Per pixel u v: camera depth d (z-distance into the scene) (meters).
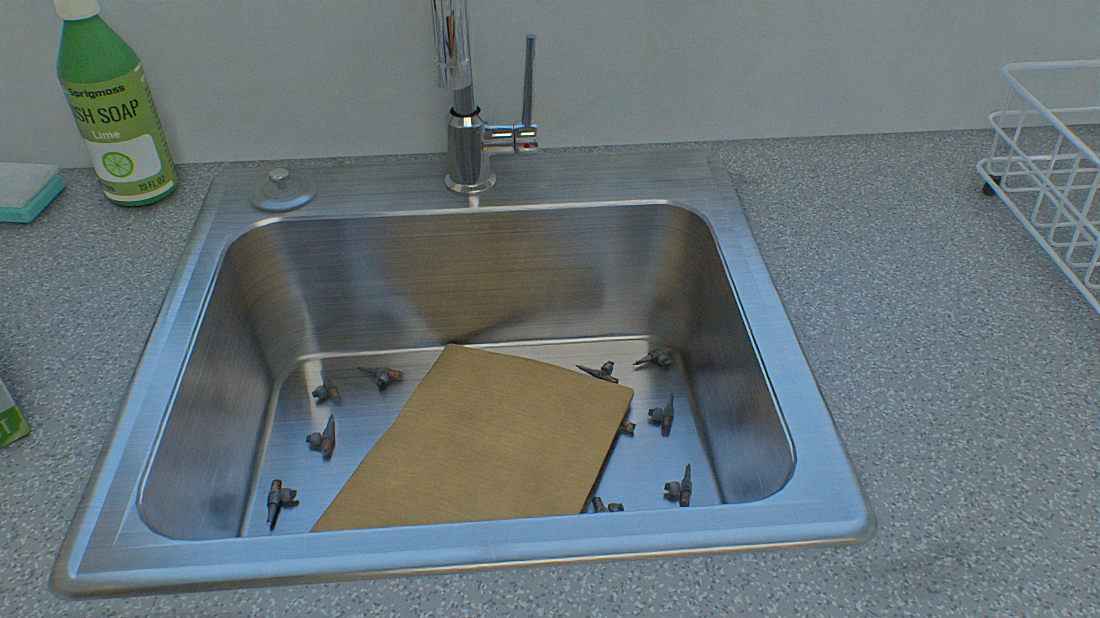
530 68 0.826
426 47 0.881
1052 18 0.915
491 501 0.787
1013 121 0.991
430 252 0.896
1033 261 0.805
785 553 0.568
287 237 0.872
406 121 0.932
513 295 0.935
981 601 0.542
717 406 0.822
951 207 0.873
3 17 0.830
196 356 0.728
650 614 0.536
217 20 0.848
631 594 0.546
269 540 0.575
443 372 0.926
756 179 0.914
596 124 0.952
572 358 0.955
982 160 0.894
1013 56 0.939
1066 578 0.554
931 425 0.652
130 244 0.831
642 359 0.941
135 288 0.780
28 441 0.644
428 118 0.932
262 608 0.540
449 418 0.865
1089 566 0.560
